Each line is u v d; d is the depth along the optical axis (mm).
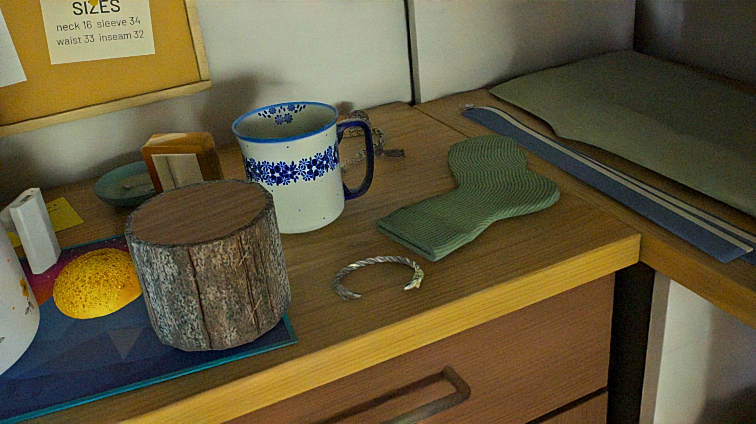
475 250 590
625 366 1332
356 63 911
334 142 626
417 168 750
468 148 758
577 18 997
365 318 520
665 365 642
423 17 893
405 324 514
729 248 547
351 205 687
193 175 661
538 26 973
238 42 835
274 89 877
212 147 638
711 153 647
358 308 532
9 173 779
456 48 931
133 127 820
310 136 595
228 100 857
